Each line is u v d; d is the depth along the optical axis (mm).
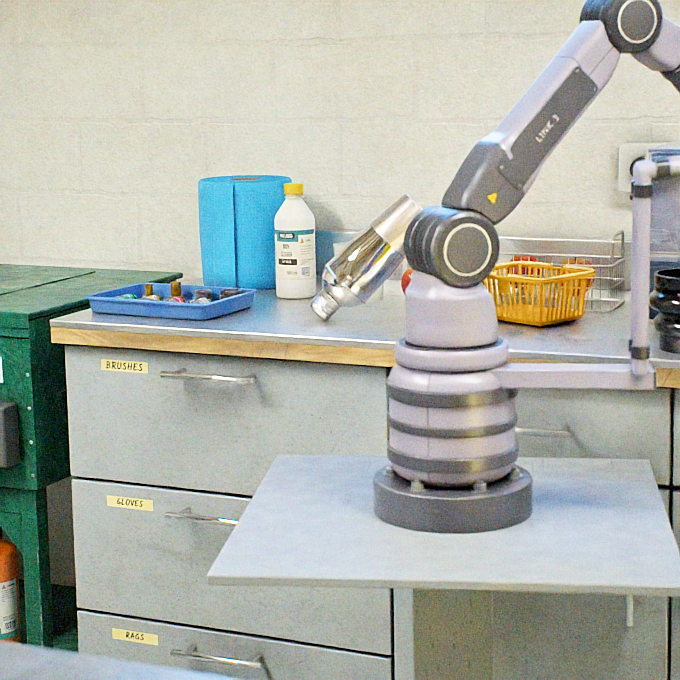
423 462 1938
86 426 2667
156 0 3154
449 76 2924
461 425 1923
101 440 2659
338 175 3052
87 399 2657
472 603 1991
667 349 2257
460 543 1888
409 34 2943
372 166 3019
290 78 3060
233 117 3126
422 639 2007
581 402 2293
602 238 2855
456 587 1760
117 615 2715
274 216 2910
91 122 3266
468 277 1928
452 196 1955
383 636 2495
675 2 2733
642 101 2784
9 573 2980
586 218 2861
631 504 2037
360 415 2446
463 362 1917
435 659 2010
